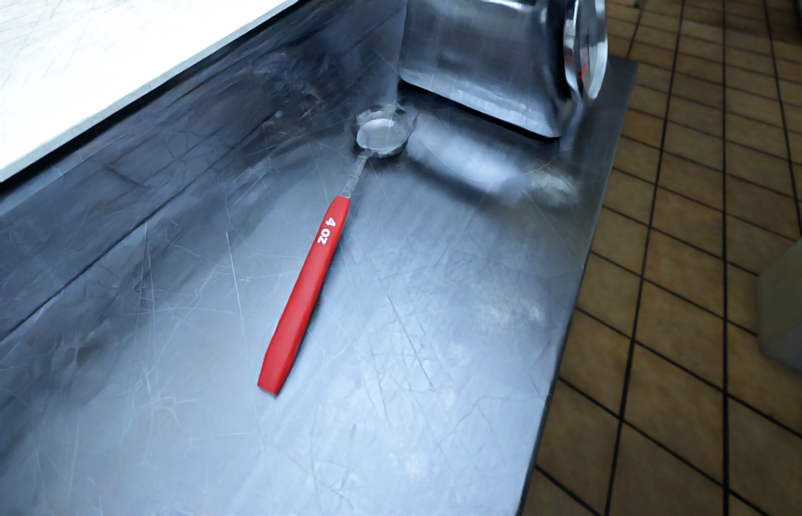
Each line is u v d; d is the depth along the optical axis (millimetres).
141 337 367
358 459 297
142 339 365
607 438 951
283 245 432
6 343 367
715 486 883
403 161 515
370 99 612
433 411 317
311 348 355
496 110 550
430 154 523
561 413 990
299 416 318
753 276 1226
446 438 305
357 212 460
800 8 2367
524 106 522
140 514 279
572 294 382
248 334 365
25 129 320
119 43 406
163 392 334
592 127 549
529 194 470
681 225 1365
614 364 1065
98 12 442
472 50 530
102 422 320
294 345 342
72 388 338
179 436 311
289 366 335
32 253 370
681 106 1813
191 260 422
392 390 329
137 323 376
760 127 1697
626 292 1204
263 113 579
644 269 1256
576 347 1098
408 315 373
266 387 325
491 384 330
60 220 382
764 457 916
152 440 310
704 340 1100
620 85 615
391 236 435
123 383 340
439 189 480
